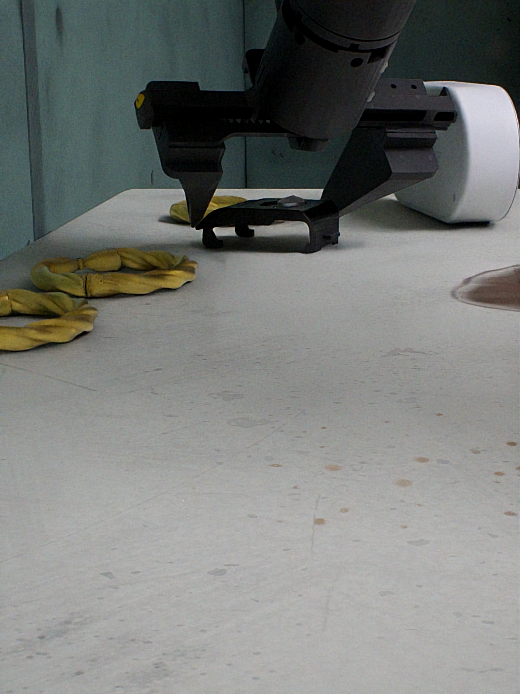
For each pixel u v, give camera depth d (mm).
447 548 299
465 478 346
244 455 366
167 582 283
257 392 430
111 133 1138
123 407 415
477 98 755
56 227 965
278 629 260
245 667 245
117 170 1164
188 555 297
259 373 454
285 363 467
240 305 567
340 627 260
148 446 375
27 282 625
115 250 649
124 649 252
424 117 689
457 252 693
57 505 330
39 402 422
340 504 328
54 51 953
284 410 409
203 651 251
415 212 845
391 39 604
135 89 1235
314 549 300
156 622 264
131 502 331
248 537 307
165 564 292
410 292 590
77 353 485
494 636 256
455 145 758
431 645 252
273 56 626
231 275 636
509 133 747
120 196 947
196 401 420
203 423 397
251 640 255
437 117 695
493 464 356
